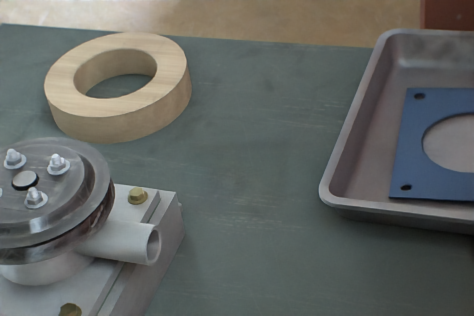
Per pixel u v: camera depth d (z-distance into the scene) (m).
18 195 0.646
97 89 0.929
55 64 0.916
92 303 0.647
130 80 0.932
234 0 2.555
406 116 0.818
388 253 0.714
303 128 0.837
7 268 0.673
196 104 0.887
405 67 0.873
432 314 0.667
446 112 0.813
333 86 0.874
